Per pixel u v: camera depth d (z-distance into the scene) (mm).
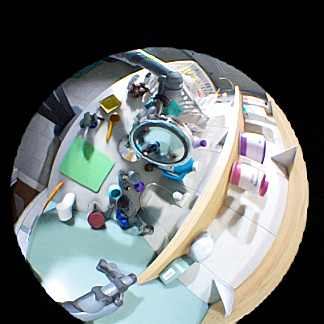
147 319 63
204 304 134
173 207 456
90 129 235
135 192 513
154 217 518
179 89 142
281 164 106
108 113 242
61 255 108
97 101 173
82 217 324
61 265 82
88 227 303
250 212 212
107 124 269
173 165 278
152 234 482
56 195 234
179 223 402
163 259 183
